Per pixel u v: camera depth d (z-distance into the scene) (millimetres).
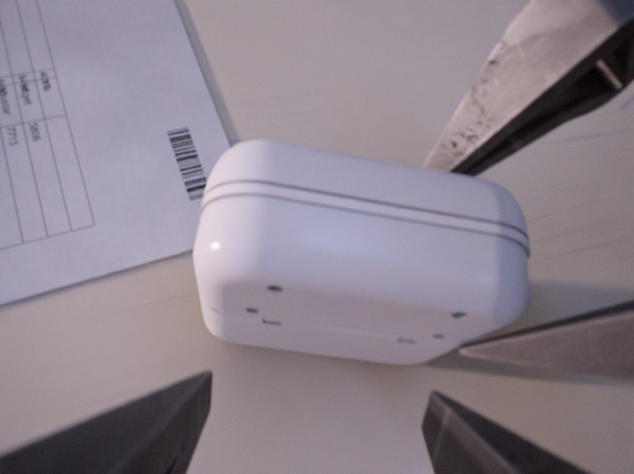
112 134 199
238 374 170
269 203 104
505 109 118
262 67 229
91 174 190
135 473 61
